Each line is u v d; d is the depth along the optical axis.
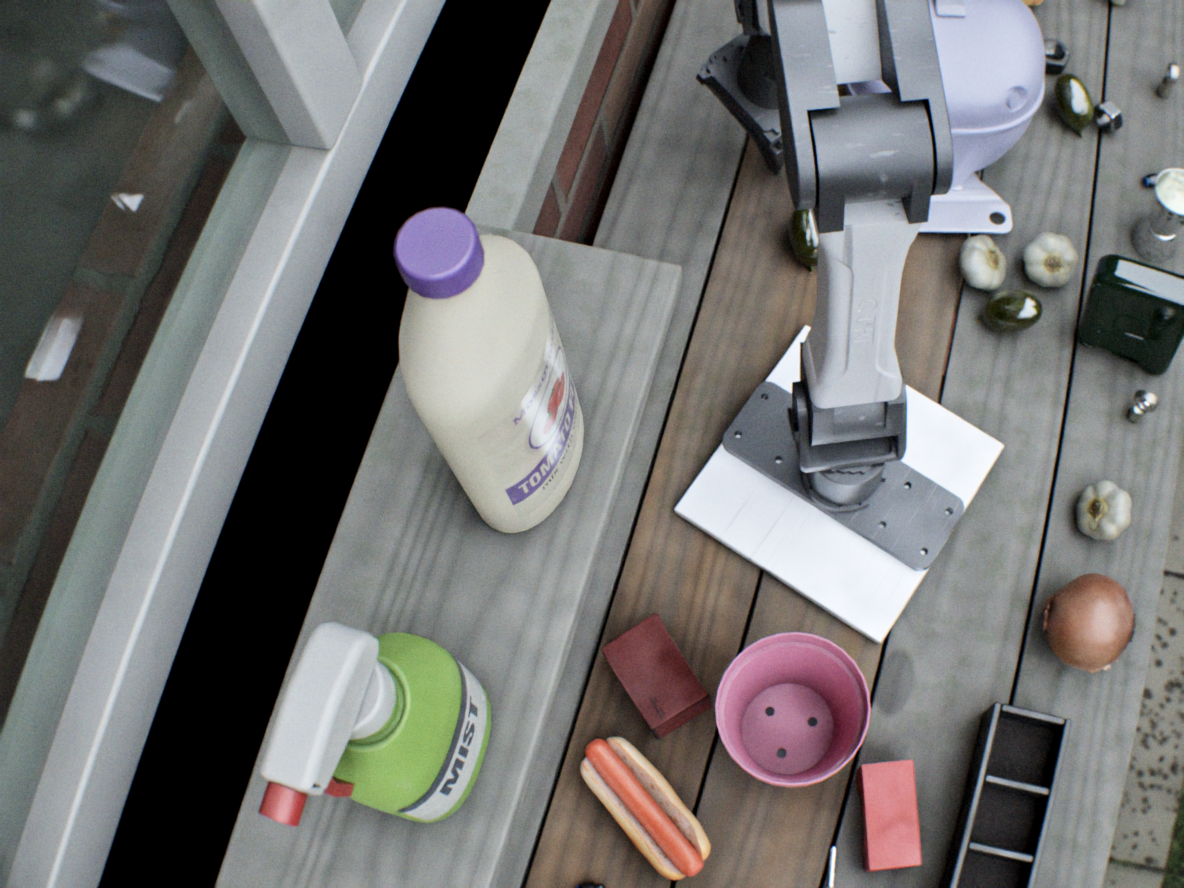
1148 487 0.998
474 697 0.620
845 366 0.845
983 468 1.013
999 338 1.063
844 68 0.713
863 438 0.920
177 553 0.736
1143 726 1.721
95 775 0.686
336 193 0.833
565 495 0.708
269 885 0.646
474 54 0.904
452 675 0.581
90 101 1.591
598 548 0.702
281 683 0.747
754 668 0.926
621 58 1.152
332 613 0.699
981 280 1.052
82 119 1.581
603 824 0.956
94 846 0.697
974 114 1.000
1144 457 1.007
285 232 0.794
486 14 0.917
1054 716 0.894
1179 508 1.832
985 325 1.069
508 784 0.653
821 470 0.951
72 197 1.532
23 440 0.832
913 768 0.904
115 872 0.714
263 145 0.823
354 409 0.808
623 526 1.042
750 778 0.955
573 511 0.704
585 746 0.980
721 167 1.157
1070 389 1.039
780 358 1.080
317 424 0.808
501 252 0.546
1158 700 1.731
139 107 1.573
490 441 0.579
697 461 1.055
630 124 1.248
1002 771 0.908
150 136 0.916
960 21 0.992
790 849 0.931
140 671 0.719
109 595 0.717
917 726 0.953
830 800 0.941
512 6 0.917
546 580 0.692
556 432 0.641
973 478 1.011
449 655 0.595
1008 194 1.113
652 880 0.935
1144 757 1.704
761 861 0.930
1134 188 1.101
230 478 0.783
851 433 0.910
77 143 1.566
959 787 0.931
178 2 0.687
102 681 0.697
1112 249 1.081
